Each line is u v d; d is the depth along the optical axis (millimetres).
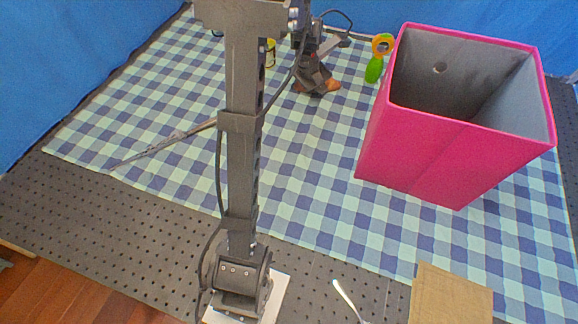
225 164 727
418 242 621
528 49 563
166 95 862
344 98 863
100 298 1221
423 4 898
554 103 863
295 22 241
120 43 918
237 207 342
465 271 588
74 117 809
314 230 633
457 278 578
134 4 926
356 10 986
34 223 635
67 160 728
